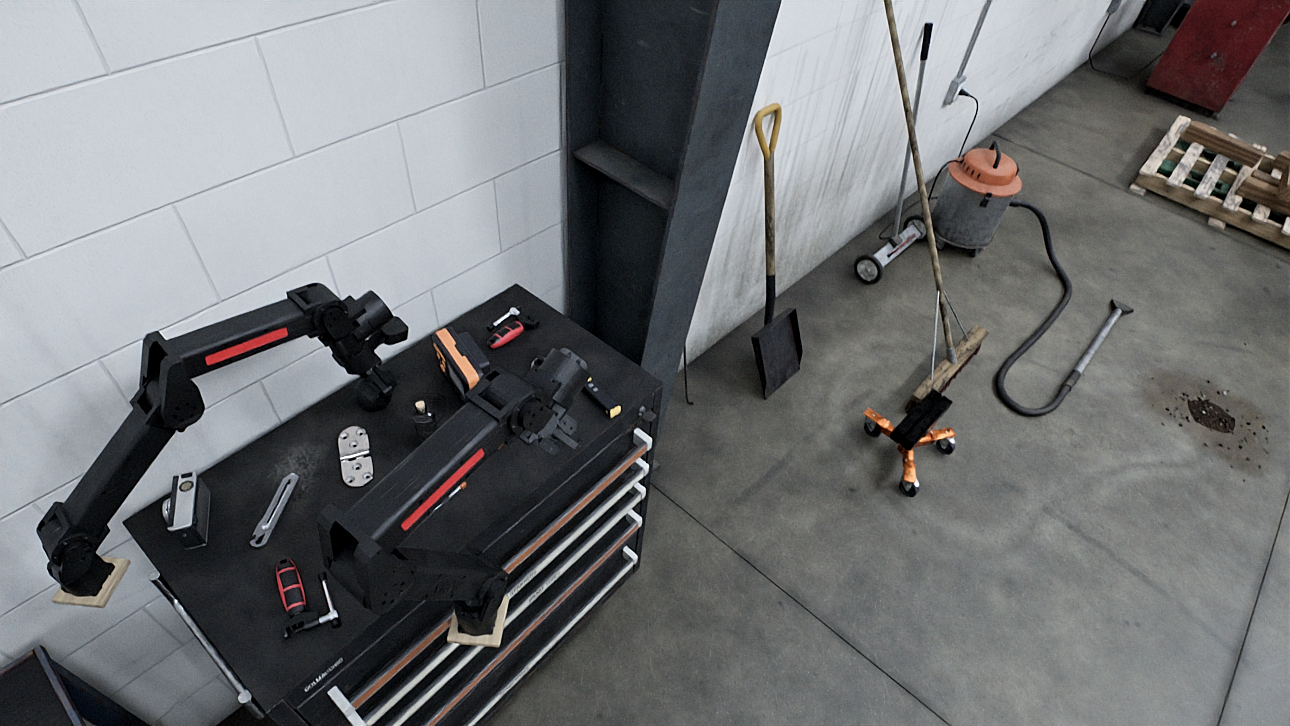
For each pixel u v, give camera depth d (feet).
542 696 6.519
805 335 10.117
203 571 3.695
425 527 3.974
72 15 2.795
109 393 3.790
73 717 3.688
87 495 3.271
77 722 3.674
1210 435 9.419
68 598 3.498
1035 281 11.436
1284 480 8.983
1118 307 10.957
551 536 4.783
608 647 6.876
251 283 4.074
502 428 2.701
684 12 4.305
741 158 7.546
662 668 6.779
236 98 3.452
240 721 6.164
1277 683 7.121
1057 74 16.517
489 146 4.851
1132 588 7.749
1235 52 15.415
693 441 8.667
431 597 2.907
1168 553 8.094
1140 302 11.291
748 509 8.067
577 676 6.666
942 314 9.182
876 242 11.810
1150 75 16.757
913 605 7.419
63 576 3.309
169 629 5.081
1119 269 11.866
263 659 3.420
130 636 4.837
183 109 3.300
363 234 4.475
